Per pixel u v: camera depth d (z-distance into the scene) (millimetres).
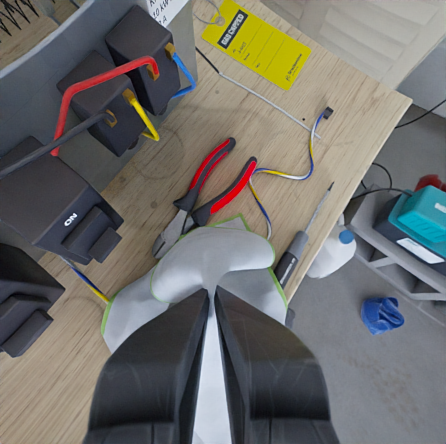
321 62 373
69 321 278
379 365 1088
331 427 64
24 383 265
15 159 203
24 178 199
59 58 199
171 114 344
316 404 65
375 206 1051
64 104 190
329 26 591
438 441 1048
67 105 191
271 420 65
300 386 66
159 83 238
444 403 1075
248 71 365
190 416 95
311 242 309
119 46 215
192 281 159
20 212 192
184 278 163
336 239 936
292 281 296
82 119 227
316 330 1109
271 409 65
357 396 1058
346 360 1086
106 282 289
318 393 65
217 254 152
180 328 88
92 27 207
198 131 340
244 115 348
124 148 245
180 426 92
